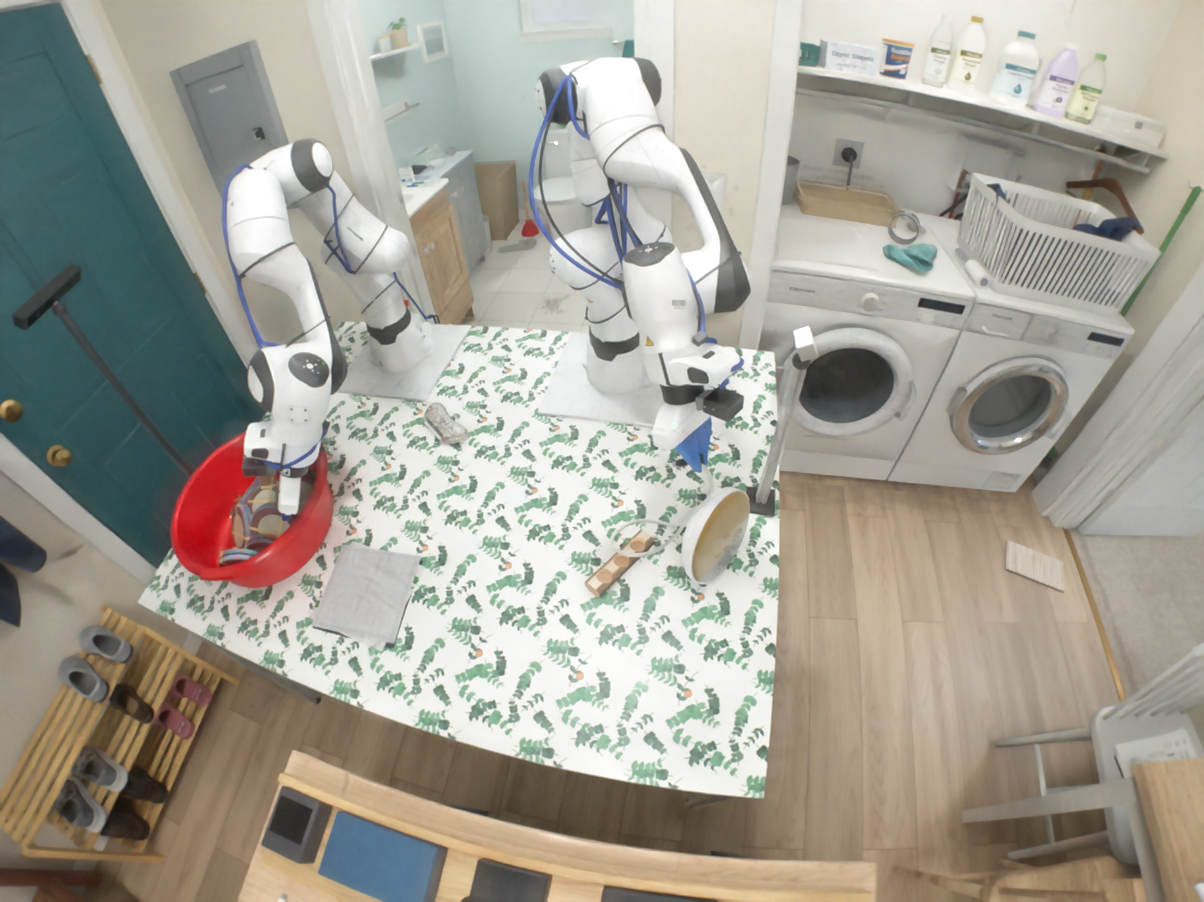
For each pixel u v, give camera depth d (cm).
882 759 126.7
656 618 83.9
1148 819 53.3
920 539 178.4
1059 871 66.9
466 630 83.3
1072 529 172.4
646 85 72.6
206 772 124.8
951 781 118.0
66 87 83.8
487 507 100.9
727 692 74.3
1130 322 134.9
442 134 303.7
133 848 98.8
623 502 100.4
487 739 70.5
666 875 50.2
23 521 91.9
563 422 115.7
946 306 133.0
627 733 70.9
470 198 293.3
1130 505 150.4
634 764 67.5
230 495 100.2
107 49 90.1
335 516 100.3
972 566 167.7
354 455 111.9
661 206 121.1
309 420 71.0
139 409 80.3
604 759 68.2
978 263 132.0
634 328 110.2
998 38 121.4
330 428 118.4
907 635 153.3
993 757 120.2
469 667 78.8
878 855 107.5
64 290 61.2
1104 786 66.3
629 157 66.4
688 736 70.0
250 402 184.0
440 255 236.6
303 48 97.6
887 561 173.6
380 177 129.1
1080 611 147.6
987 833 105.2
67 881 85.1
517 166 351.6
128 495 128.1
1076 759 113.3
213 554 90.7
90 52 85.9
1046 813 79.3
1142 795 56.2
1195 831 48.5
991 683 136.6
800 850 112.1
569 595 87.5
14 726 83.7
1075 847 80.5
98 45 87.2
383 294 115.5
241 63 97.4
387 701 74.3
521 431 114.5
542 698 75.1
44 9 71.5
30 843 68.7
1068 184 145.5
